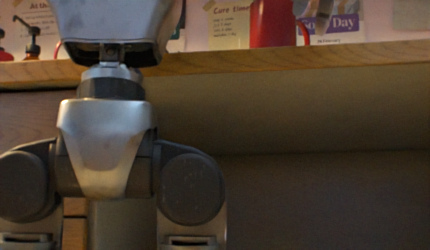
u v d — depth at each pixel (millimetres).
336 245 1790
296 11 1269
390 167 1804
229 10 1984
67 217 1427
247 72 1288
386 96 1402
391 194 1790
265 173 1862
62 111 1073
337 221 1802
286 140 1736
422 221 1763
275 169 1859
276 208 1838
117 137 1053
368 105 1459
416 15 1881
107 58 1118
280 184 1848
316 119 1561
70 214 1324
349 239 1787
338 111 1502
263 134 1688
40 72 1352
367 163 1817
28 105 1385
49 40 2071
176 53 1307
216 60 1290
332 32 1915
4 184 1064
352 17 1913
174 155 1086
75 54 1171
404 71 1267
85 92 1095
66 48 1117
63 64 1346
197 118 1572
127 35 1084
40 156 1091
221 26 1979
